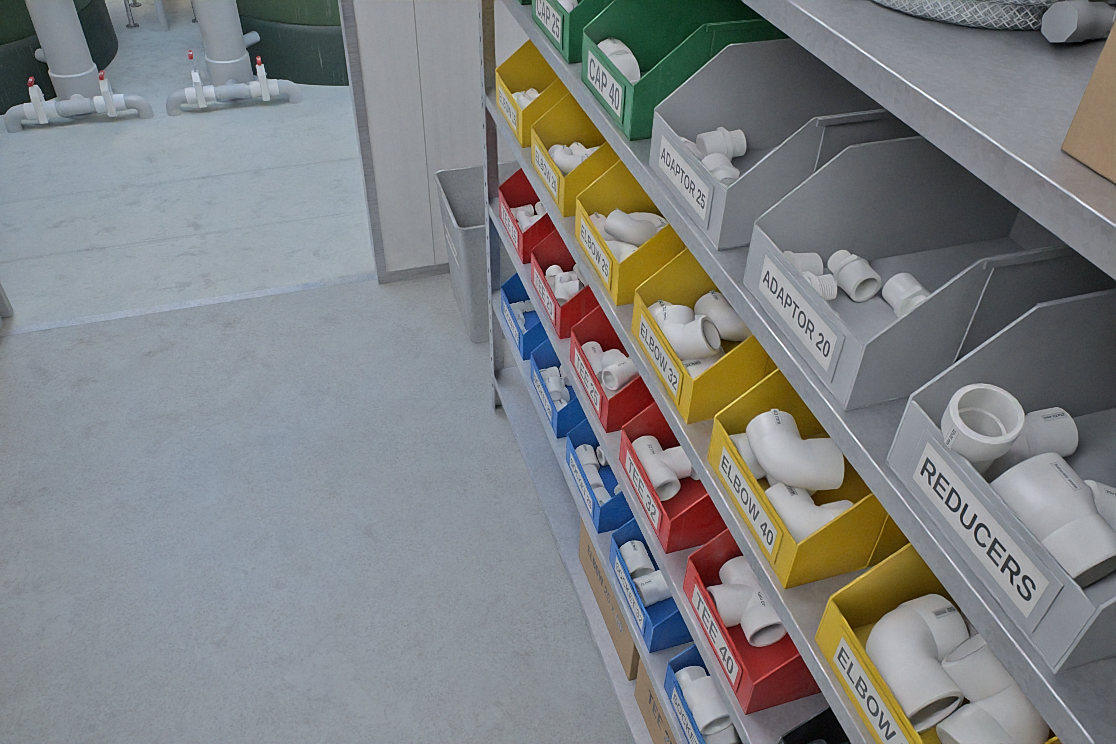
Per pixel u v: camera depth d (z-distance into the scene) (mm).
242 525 2286
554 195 1614
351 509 2334
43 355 2771
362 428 2562
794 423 1046
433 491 2388
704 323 1218
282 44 4234
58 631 2042
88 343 2820
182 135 3906
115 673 1966
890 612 914
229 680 1960
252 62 4367
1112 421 807
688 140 1117
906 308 898
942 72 653
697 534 1372
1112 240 499
